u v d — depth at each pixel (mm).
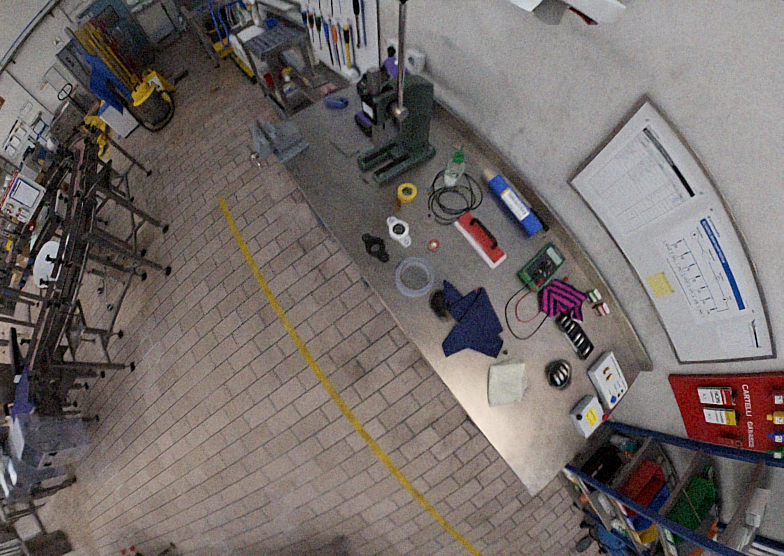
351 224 836
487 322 756
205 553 1227
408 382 1597
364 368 1613
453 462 1487
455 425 1540
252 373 1594
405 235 805
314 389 1582
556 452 686
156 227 1823
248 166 1924
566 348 757
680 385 555
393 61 722
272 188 1872
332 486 1446
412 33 709
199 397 1544
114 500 1229
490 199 860
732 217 245
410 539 1358
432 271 759
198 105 2156
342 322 1670
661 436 714
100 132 1162
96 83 1159
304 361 1617
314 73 1379
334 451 1500
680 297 474
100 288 1668
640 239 532
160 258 1760
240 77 2231
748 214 206
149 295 1693
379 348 1639
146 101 1747
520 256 818
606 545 987
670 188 373
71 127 2097
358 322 1671
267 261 1750
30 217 885
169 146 2031
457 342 753
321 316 1676
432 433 1530
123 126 1967
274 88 1762
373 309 1688
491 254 787
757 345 241
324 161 889
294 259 1753
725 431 359
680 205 368
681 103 239
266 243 1778
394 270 795
